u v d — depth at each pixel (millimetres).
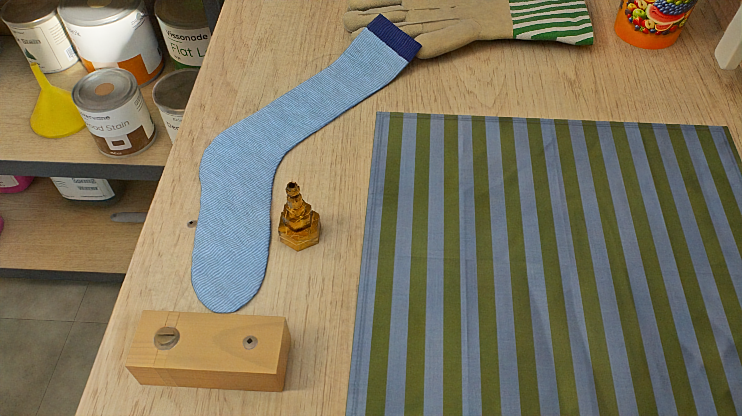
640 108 564
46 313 1450
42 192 1526
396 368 410
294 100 571
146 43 1152
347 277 456
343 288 450
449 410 392
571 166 519
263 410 395
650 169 516
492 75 596
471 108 567
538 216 487
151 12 1247
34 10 1153
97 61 1129
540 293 444
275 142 538
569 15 614
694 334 422
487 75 596
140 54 1150
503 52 617
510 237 475
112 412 395
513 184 508
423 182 511
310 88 581
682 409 390
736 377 403
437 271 457
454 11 622
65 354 1385
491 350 417
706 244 468
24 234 1447
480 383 403
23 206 1499
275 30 645
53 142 1105
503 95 578
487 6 623
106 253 1410
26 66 1239
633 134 542
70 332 1419
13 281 1506
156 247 475
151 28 1165
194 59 1111
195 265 460
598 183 507
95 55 1118
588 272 454
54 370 1361
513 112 563
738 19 524
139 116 1043
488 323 429
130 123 1032
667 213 487
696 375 404
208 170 519
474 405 394
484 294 444
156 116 1143
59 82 1207
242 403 398
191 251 472
